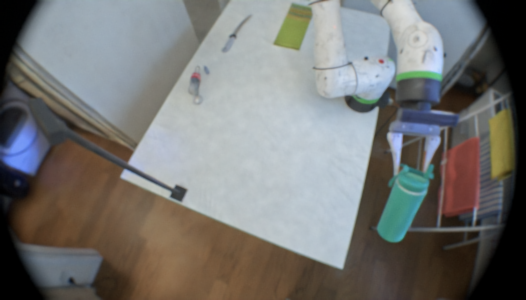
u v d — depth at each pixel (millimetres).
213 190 940
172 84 1595
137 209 1689
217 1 2592
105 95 1155
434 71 465
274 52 1208
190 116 1094
